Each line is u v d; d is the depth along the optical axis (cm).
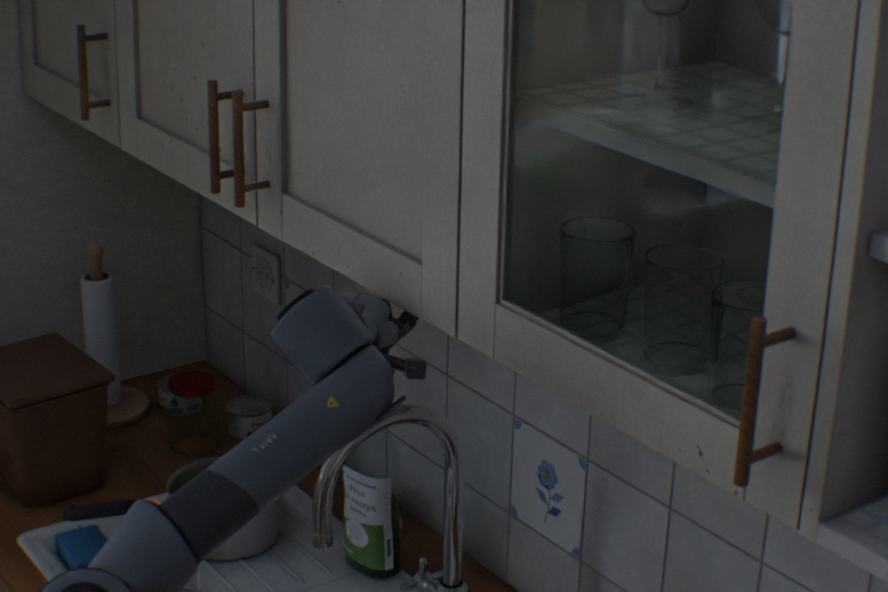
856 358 107.5
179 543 122.4
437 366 210.4
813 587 157.5
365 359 134.8
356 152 157.1
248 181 177.0
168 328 268.4
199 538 123.9
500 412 199.9
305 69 162.4
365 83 153.0
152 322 266.0
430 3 139.3
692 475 170.5
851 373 107.7
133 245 258.9
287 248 239.9
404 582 206.0
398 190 151.9
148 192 257.4
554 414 190.0
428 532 219.3
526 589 203.4
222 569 209.0
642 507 179.1
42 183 245.0
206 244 264.9
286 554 213.3
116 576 119.5
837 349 106.5
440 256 146.6
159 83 194.5
